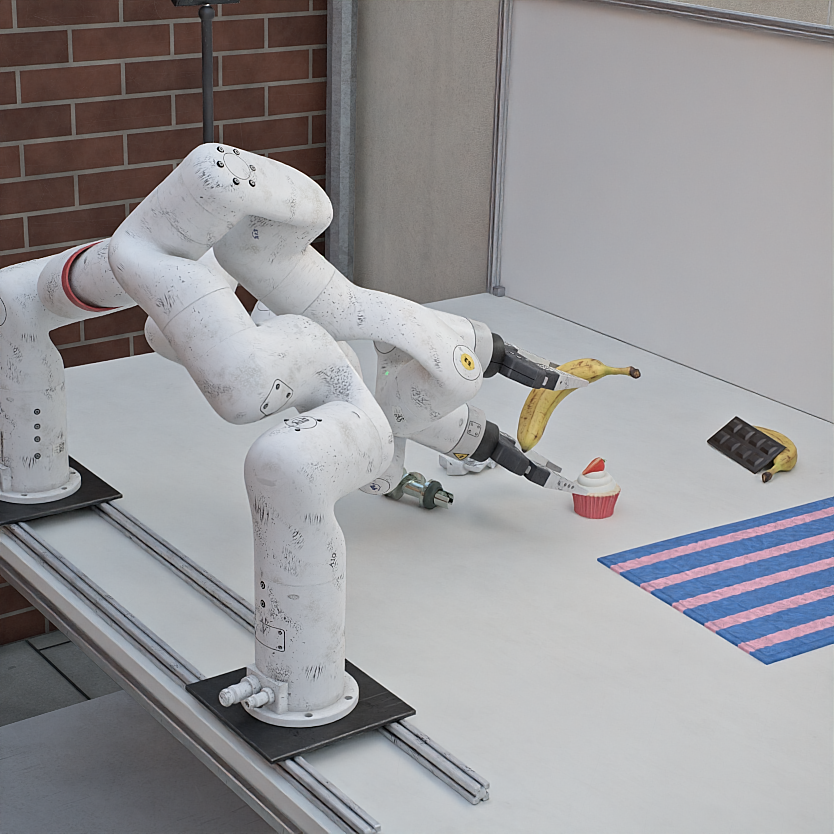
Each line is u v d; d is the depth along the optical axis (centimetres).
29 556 215.1
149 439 254.9
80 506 224.9
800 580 214.0
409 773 169.9
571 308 318.3
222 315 167.6
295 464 163.4
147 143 358.2
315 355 172.7
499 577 213.2
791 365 275.4
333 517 167.9
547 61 311.0
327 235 375.5
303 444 164.4
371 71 367.8
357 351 298.2
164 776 284.0
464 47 340.3
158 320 169.4
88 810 274.0
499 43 318.5
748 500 239.3
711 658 194.6
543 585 211.4
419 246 365.5
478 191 345.4
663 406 275.6
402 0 354.0
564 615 203.8
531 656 193.8
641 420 269.0
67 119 345.4
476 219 347.6
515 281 330.7
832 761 174.3
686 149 285.9
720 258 284.1
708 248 285.9
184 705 181.7
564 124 310.3
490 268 333.9
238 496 235.3
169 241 173.3
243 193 170.7
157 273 168.5
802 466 252.2
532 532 226.6
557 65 309.0
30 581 213.2
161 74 355.4
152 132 358.1
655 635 199.6
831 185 261.7
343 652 175.5
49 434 223.7
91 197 354.0
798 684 189.4
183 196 170.6
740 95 273.7
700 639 199.0
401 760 172.1
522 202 324.5
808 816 164.7
